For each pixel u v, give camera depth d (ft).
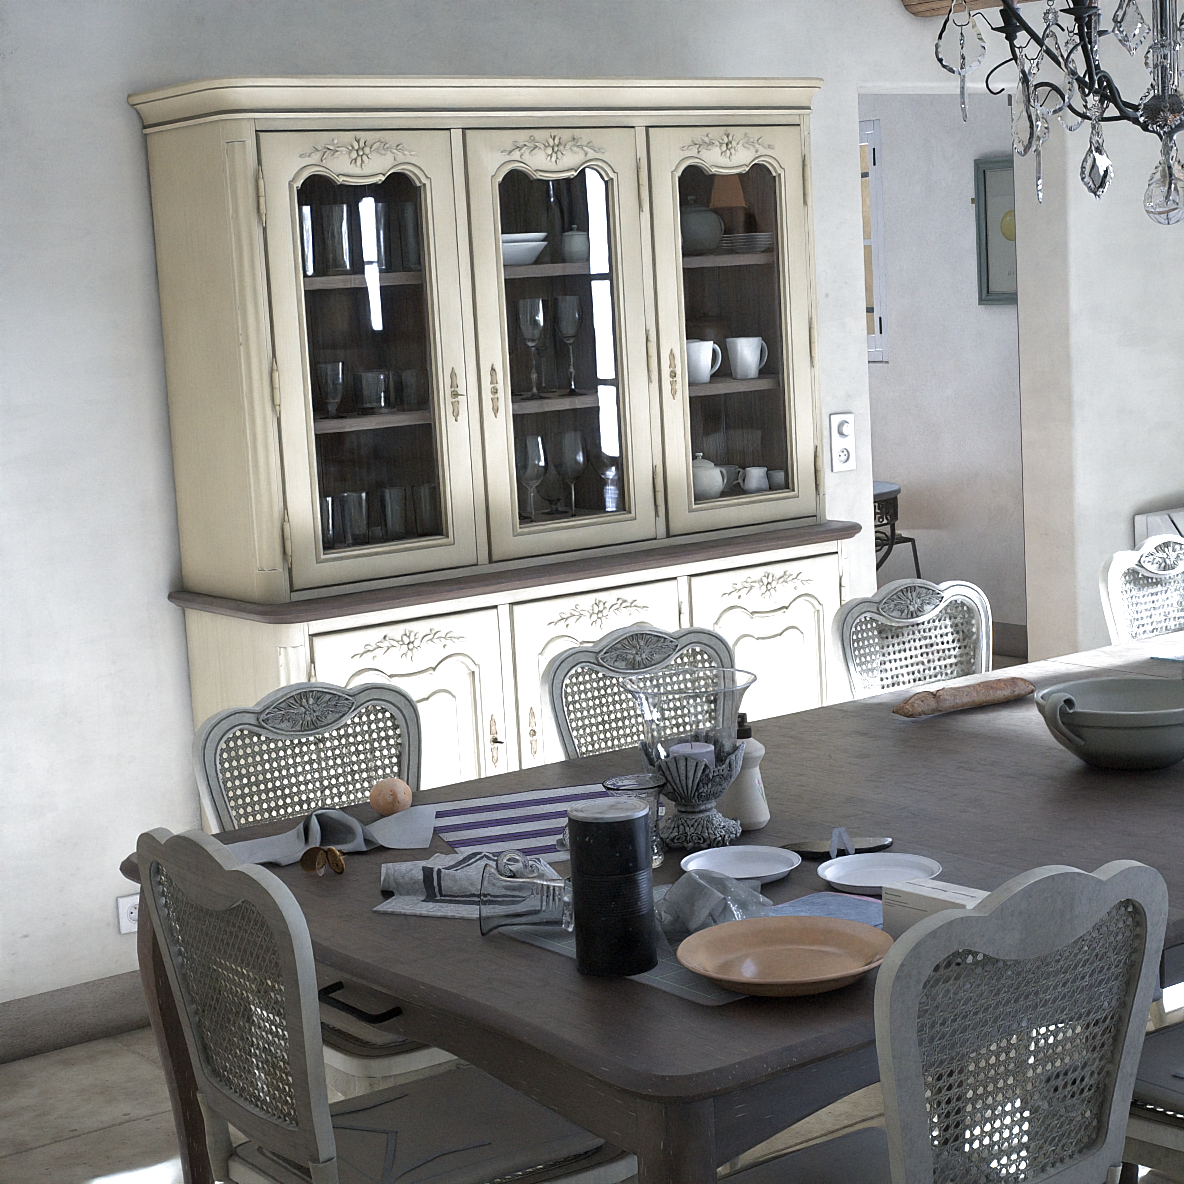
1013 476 28.998
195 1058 9.862
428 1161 9.569
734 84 17.223
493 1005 8.801
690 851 10.940
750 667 17.606
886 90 20.519
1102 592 16.335
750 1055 8.087
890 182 30.114
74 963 16.154
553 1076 8.688
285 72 16.567
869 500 20.327
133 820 16.335
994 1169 8.186
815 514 18.180
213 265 15.351
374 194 16.883
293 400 15.317
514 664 16.307
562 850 11.065
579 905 9.076
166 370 16.141
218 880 9.063
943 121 29.195
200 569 16.108
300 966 8.748
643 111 16.843
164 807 16.471
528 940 9.605
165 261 15.932
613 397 17.066
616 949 9.025
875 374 30.816
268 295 15.180
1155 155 22.198
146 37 15.909
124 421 16.045
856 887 10.009
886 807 11.596
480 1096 10.283
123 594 16.147
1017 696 14.125
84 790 16.092
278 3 16.489
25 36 15.394
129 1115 14.733
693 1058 8.090
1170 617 16.769
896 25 20.057
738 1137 8.327
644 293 17.020
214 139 15.108
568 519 16.767
